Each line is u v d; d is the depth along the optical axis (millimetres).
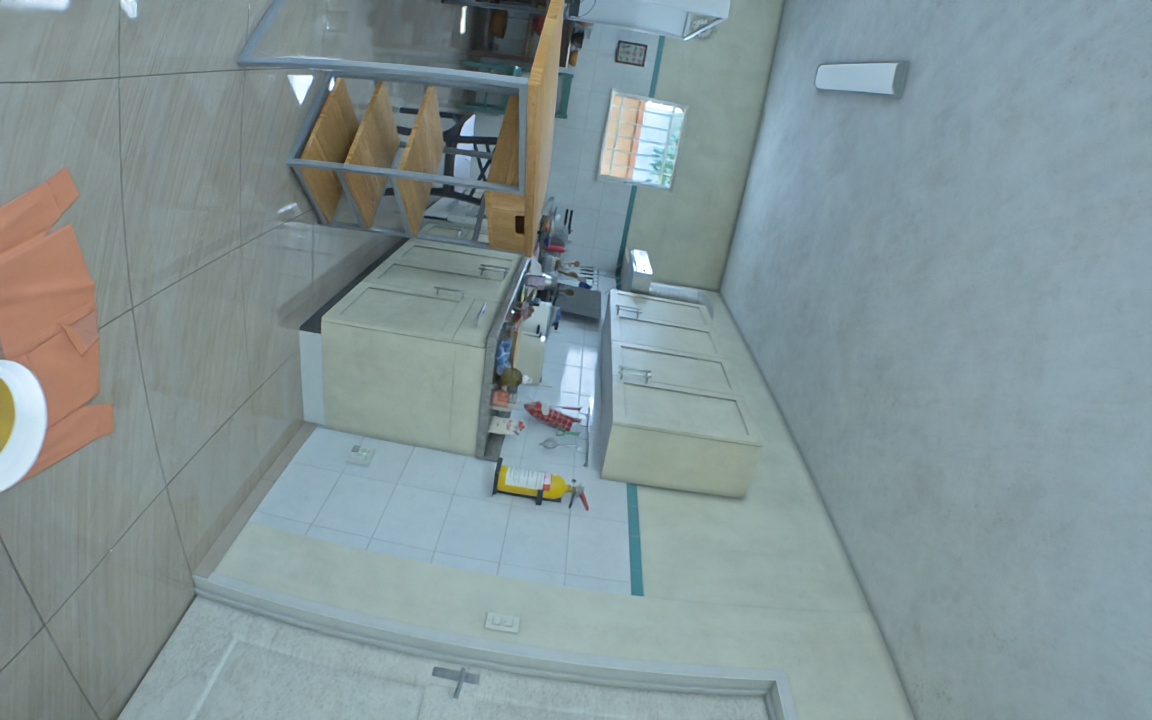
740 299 4994
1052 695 1183
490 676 1828
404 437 2763
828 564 2453
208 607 1798
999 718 1332
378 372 2626
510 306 2908
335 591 1925
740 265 5143
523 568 2204
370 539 2191
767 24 4711
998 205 1795
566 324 4407
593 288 5229
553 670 1854
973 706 1450
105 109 1107
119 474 1383
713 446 2691
